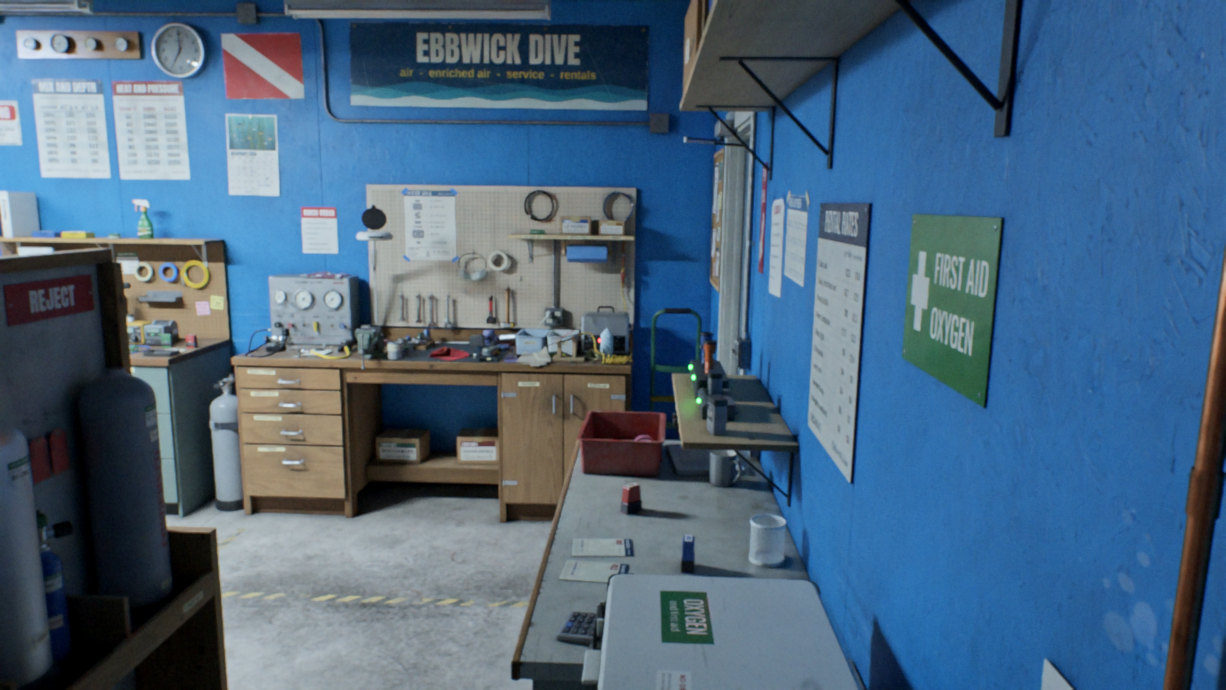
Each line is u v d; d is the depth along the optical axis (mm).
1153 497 611
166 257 4943
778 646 1163
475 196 4771
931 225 1092
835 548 1611
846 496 1532
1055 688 739
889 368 1279
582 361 4408
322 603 3595
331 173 4813
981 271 926
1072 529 726
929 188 1113
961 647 970
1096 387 692
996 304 893
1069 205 742
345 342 4610
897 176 1258
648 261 4818
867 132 1437
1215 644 542
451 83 4690
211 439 4815
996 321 892
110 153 4850
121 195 4890
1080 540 712
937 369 1059
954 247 1009
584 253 4649
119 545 2229
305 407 4437
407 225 4817
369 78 4701
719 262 4155
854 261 1483
